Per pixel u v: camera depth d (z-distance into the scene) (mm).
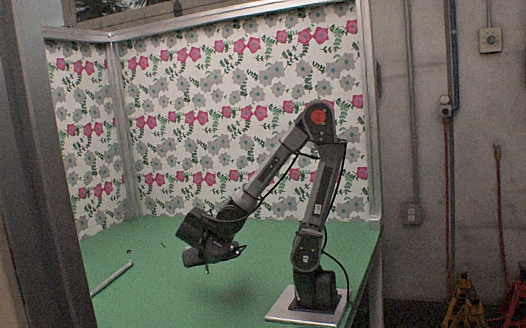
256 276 1073
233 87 1490
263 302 933
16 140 184
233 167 1557
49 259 207
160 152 1670
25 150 196
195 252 948
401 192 2288
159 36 1563
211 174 1599
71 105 1470
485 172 2108
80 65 1510
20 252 183
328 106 768
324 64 1350
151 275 1138
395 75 2174
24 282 184
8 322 182
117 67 1649
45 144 197
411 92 2136
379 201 1334
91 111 1560
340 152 793
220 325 853
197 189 1638
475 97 2053
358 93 1328
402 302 2376
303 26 1350
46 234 204
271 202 1527
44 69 197
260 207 1548
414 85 2150
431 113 2147
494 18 1947
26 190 188
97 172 1584
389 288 2425
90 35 1517
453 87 2082
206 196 1629
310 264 830
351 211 1418
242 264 1159
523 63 1941
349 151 1379
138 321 895
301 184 1468
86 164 1533
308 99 1395
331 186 815
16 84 191
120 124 1670
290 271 1082
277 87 1428
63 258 205
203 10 2420
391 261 2388
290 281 1025
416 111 2173
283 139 809
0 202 175
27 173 197
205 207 1641
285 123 1444
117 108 1671
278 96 1433
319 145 783
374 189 1342
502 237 2081
